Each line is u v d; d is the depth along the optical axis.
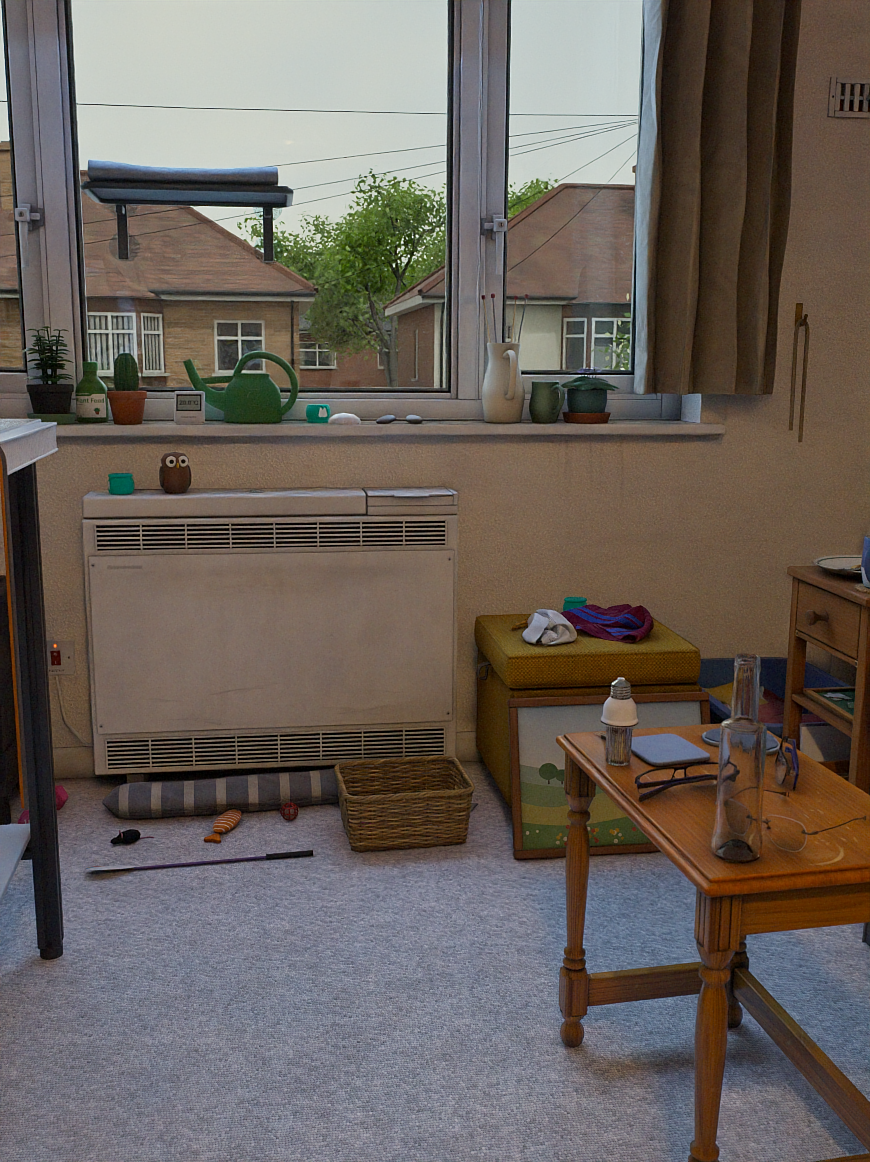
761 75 2.617
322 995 1.843
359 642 2.660
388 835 2.372
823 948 1.999
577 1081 1.626
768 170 2.608
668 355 2.725
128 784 2.552
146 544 2.557
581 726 2.390
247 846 2.405
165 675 2.612
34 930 2.047
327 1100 1.582
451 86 2.778
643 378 2.667
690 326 2.707
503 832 2.484
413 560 2.642
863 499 2.954
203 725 2.646
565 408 2.946
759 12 2.601
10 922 2.075
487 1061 1.672
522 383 2.791
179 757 2.658
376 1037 1.729
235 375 2.712
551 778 2.371
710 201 2.665
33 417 2.624
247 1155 1.471
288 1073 1.641
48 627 2.730
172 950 1.980
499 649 2.487
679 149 2.612
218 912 2.117
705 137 2.687
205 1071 1.644
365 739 2.709
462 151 2.793
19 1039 1.719
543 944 2.008
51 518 2.684
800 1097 1.594
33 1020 1.769
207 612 2.599
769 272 2.773
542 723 2.380
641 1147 1.490
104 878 2.253
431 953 1.975
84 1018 1.775
